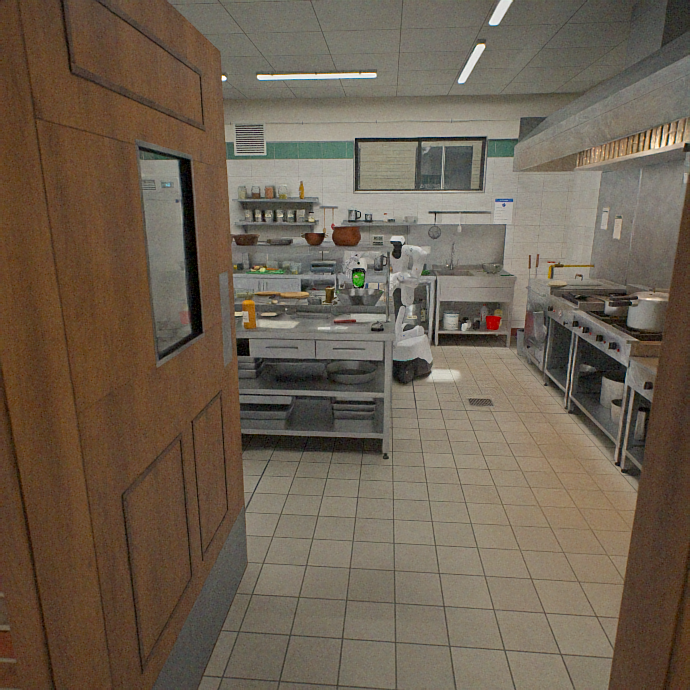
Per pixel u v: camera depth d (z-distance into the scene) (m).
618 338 3.185
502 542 2.537
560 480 3.122
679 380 0.808
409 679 1.797
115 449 1.174
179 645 1.574
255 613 2.089
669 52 2.598
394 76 5.293
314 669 1.836
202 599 1.766
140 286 1.275
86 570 1.039
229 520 2.059
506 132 6.192
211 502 1.838
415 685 1.775
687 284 0.793
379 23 3.811
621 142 4.108
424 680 1.794
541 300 4.915
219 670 1.832
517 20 3.760
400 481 3.106
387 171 9.493
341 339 3.174
